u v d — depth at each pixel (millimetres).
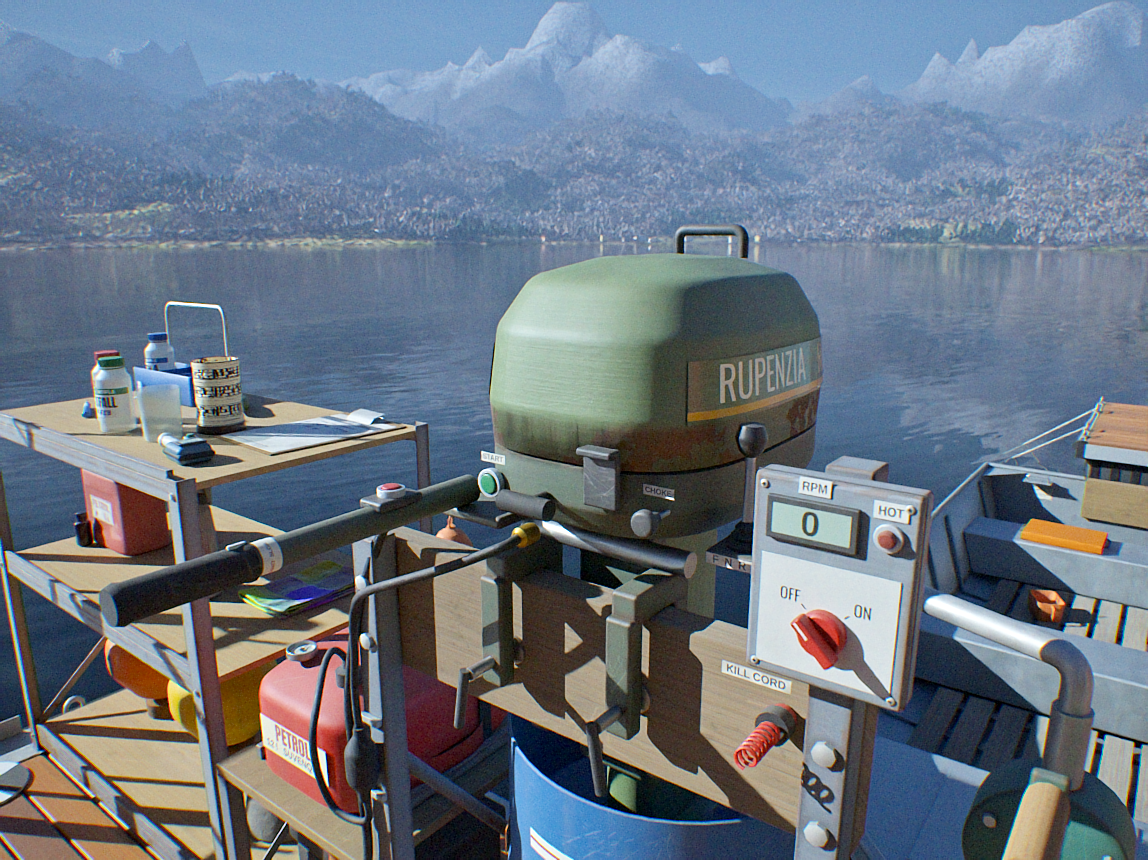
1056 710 690
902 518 581
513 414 848
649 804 1025
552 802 971
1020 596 4224
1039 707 3187
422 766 1151
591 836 939
